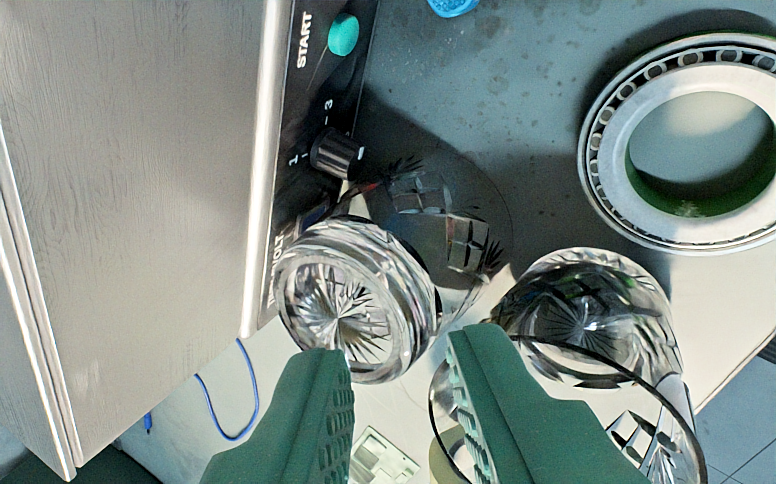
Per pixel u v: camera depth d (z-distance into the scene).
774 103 0.137
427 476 0.323
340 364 0.093
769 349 0.923
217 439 0.455
